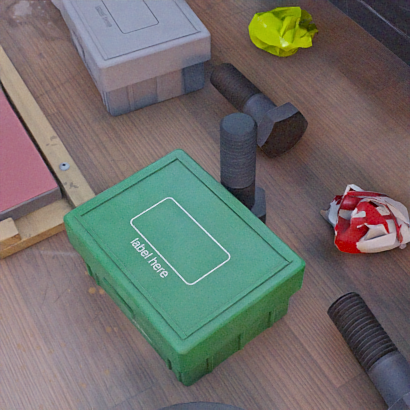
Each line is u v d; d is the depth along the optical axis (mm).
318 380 419
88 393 415
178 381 420
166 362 416
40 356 431
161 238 416
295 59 613
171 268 402
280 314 441
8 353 432
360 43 627
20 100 556
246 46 625
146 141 550
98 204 432
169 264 403
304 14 617
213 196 436
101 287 464
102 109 574
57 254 481
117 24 553
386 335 404
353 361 426
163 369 425
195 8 664
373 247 466
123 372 424
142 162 535
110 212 429
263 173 527
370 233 464
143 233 418
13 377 422
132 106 566
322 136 551
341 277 466
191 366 385
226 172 454
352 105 574
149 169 451
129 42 537
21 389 417
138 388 417
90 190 493
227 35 636
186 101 579
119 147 546
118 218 426
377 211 466
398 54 452
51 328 444
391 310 449
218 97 582
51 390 416
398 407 370
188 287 393
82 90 590
